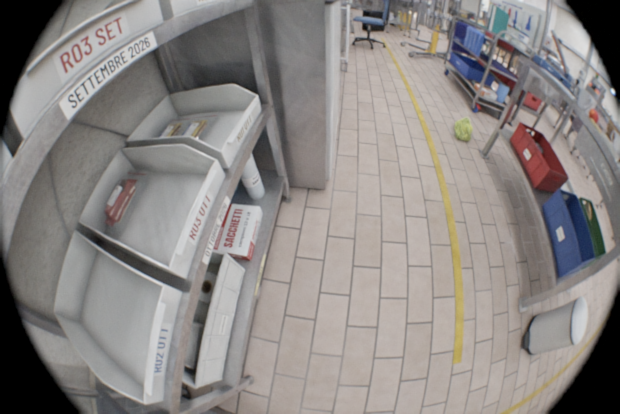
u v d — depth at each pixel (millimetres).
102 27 81
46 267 157
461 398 442
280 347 686
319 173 991
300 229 985
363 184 1120
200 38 495
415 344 653
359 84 1796
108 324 237
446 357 590
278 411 514
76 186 284
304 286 833
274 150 788
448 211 999
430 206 1024
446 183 1107
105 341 210
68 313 182
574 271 376
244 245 677
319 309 776
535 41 677
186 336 278
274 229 989
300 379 605
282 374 618
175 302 285
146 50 153
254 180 761
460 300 730
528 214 934
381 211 1022
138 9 115
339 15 705
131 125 459
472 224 943
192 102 588
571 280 320
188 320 292
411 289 794
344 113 1503
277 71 603
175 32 187
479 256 836
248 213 748
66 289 201
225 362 491
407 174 1152
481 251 850
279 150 793
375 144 1298
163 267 279
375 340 686
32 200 131
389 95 1678
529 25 630
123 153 423
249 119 536
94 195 333
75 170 276
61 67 53
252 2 351
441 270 826
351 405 525
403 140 1321
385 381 576
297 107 714
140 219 392
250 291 637
